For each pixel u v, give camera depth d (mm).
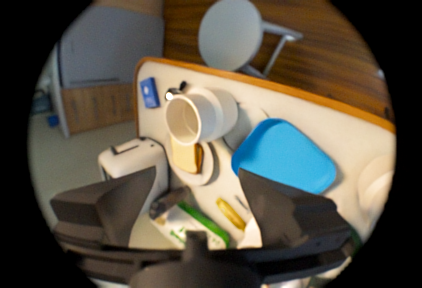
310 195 83
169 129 338
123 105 1355
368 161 237
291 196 82
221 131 332
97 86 1120
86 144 1042
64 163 841
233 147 397
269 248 68
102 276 61
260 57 969
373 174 206
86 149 994
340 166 268
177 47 1332
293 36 745
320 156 282
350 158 254
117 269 67
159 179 566
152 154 525
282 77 931
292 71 888
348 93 753
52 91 980
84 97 1076
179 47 1320
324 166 283
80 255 68
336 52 727
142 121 619
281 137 317
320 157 283
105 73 1094
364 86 696
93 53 971
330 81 788
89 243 68
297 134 296
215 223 521
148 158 511
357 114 225
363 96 712
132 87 1353
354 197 264
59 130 1130
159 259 71
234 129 380
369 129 225
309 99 262
